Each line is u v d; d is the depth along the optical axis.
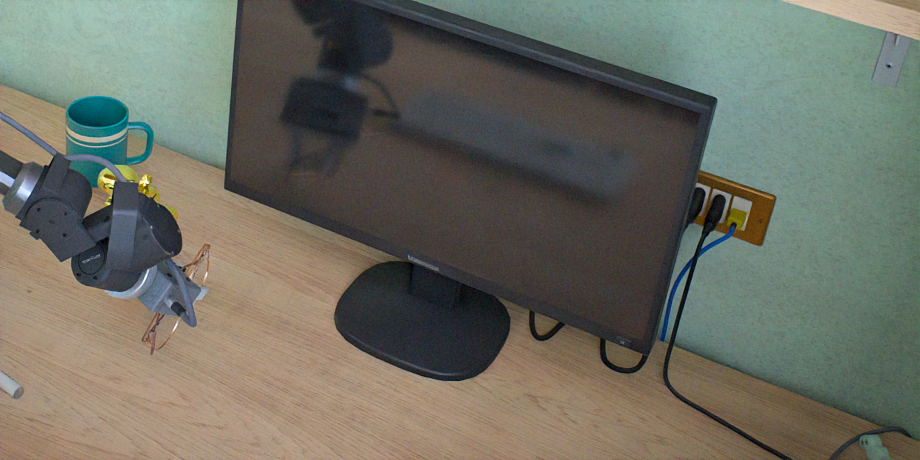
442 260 1.576
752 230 1.605
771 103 1.541
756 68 1.534
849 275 1.576
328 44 1.535
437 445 1.487
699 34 1.549
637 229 1.444
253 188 1.667
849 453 1.543
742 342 1.673
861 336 1.598
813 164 1.546
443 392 1.561
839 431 1.572
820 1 1.159
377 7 1.488
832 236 1.568
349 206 1.609
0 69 2.083
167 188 1.851
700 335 1.697
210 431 1.471
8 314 1.599
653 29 1.573
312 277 1.717
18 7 2.017
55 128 1.950
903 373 1.591
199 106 1.929
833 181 1.542
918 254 1.529
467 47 1.455
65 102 2.046
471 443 1.495
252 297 1.671
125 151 1.842
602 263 1.479
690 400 1.592
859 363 1.612
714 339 1.690
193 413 1.491
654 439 1.530
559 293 1.519
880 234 1.540
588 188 1.452
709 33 1.544
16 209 1.375
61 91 2.041
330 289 1.700
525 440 1.508
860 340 1.601
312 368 1.573
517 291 1.544
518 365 1.614
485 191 1.513
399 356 1.587
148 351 1.569
